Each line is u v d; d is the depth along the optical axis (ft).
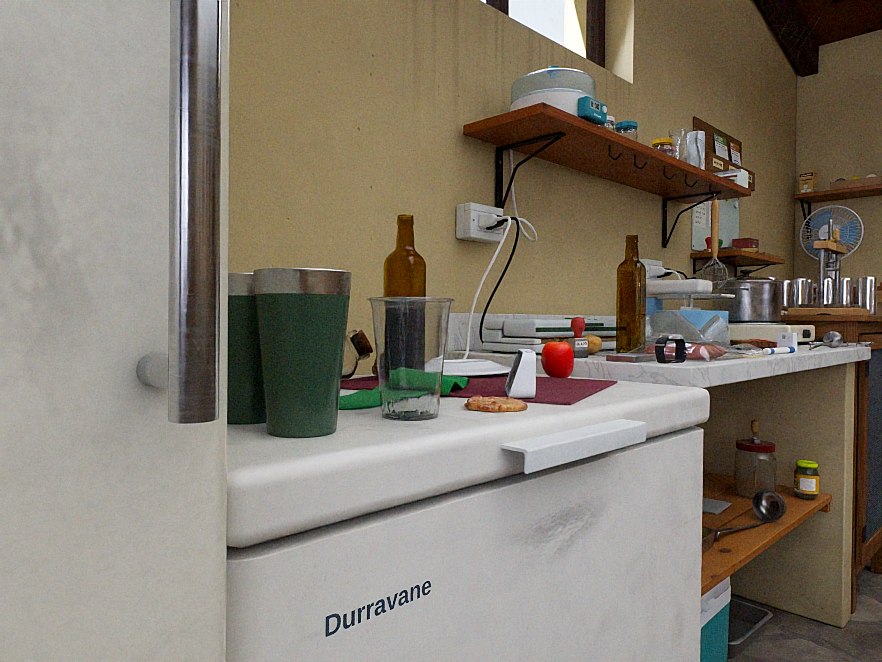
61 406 0.963
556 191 5.890
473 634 2.007
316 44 4.007
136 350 1.039
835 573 6.424
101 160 0.998
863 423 6.644
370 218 4.336
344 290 1.865
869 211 10.157
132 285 1.033
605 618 2.582
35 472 0.940
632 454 2.722
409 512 1.819
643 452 2.793
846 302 7.795
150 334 1.055
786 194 10.617
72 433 0.974
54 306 0.955
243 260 3.675
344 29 4.160
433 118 4.749
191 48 0.903
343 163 4.167
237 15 3.628
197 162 0.907
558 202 5.916
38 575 0.945
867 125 10.176
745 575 7.051
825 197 10.254
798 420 6.667
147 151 1.047
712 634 4.884
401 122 4.521
